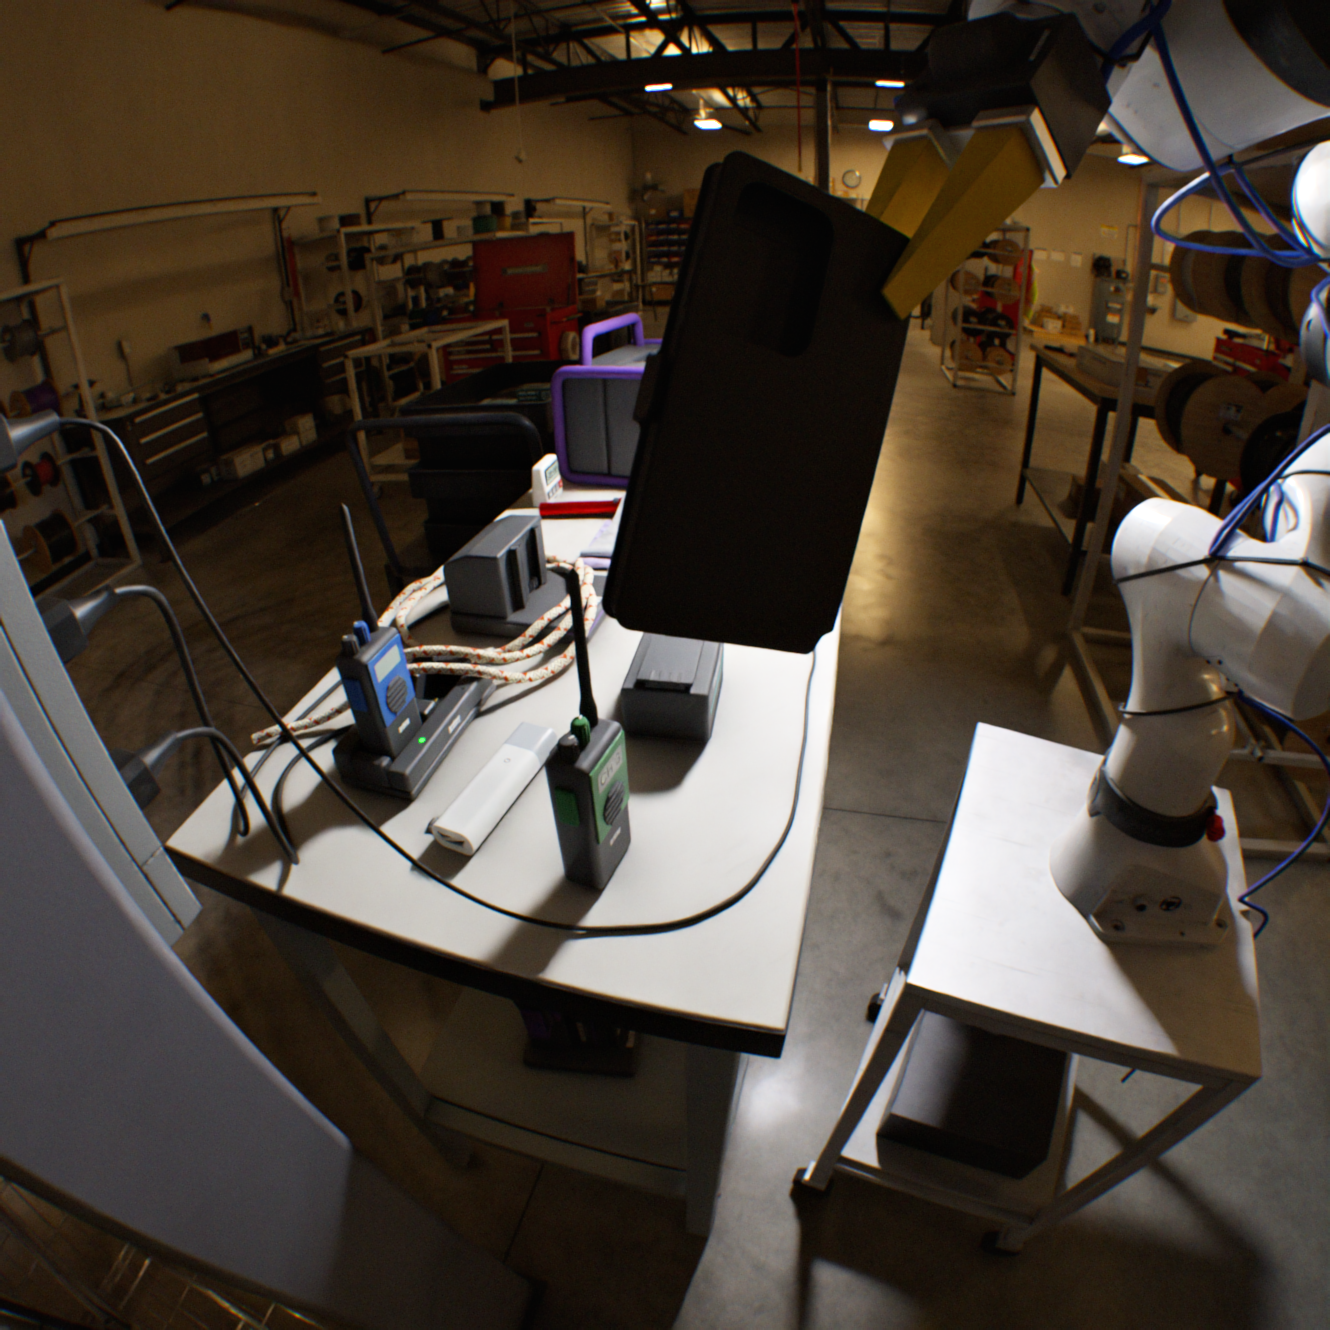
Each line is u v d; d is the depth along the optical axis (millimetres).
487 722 662
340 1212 383
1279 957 1164
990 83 205
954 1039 898
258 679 2391
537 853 524
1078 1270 759
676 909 475
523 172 8118
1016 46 202
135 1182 223
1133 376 1812
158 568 3411
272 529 3715
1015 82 195
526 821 552
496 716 669
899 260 223
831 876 1580
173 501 3819
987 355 6163
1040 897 624
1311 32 149
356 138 5043
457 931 462
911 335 9525
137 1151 228
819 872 1593
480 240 5026
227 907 1519
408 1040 1252
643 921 468
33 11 1986
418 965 469
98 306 3227
